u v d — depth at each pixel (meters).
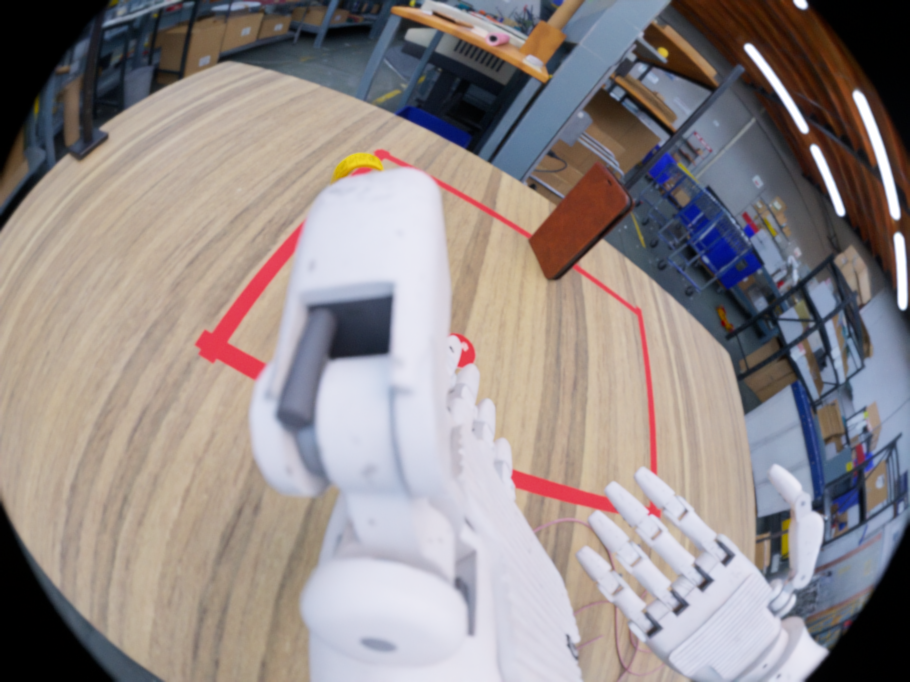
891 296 2.680
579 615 0.222
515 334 0.356
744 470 0.498
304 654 0.130
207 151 0.283
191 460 0.164
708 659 0.080
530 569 0.059
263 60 1.836
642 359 0.460
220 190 0.270
